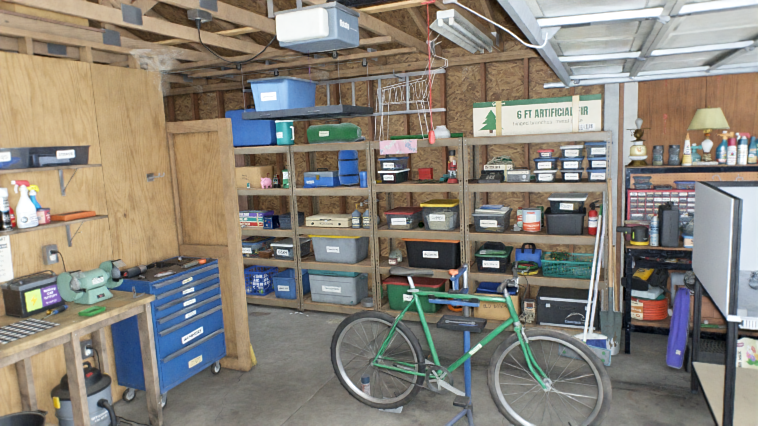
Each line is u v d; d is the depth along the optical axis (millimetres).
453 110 5132
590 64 3617
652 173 4207
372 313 3178
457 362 2998
